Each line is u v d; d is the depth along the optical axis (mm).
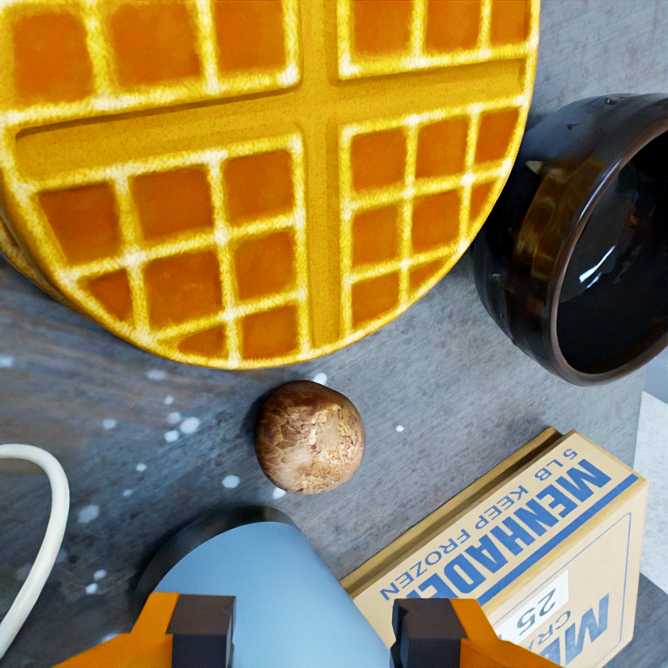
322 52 189
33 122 154
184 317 201
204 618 108
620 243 332
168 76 168
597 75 309
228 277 201
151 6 158
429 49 206
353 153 208
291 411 267
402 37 199
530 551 359
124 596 292
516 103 233
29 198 161
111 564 280
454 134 226
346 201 212
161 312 196
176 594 116
